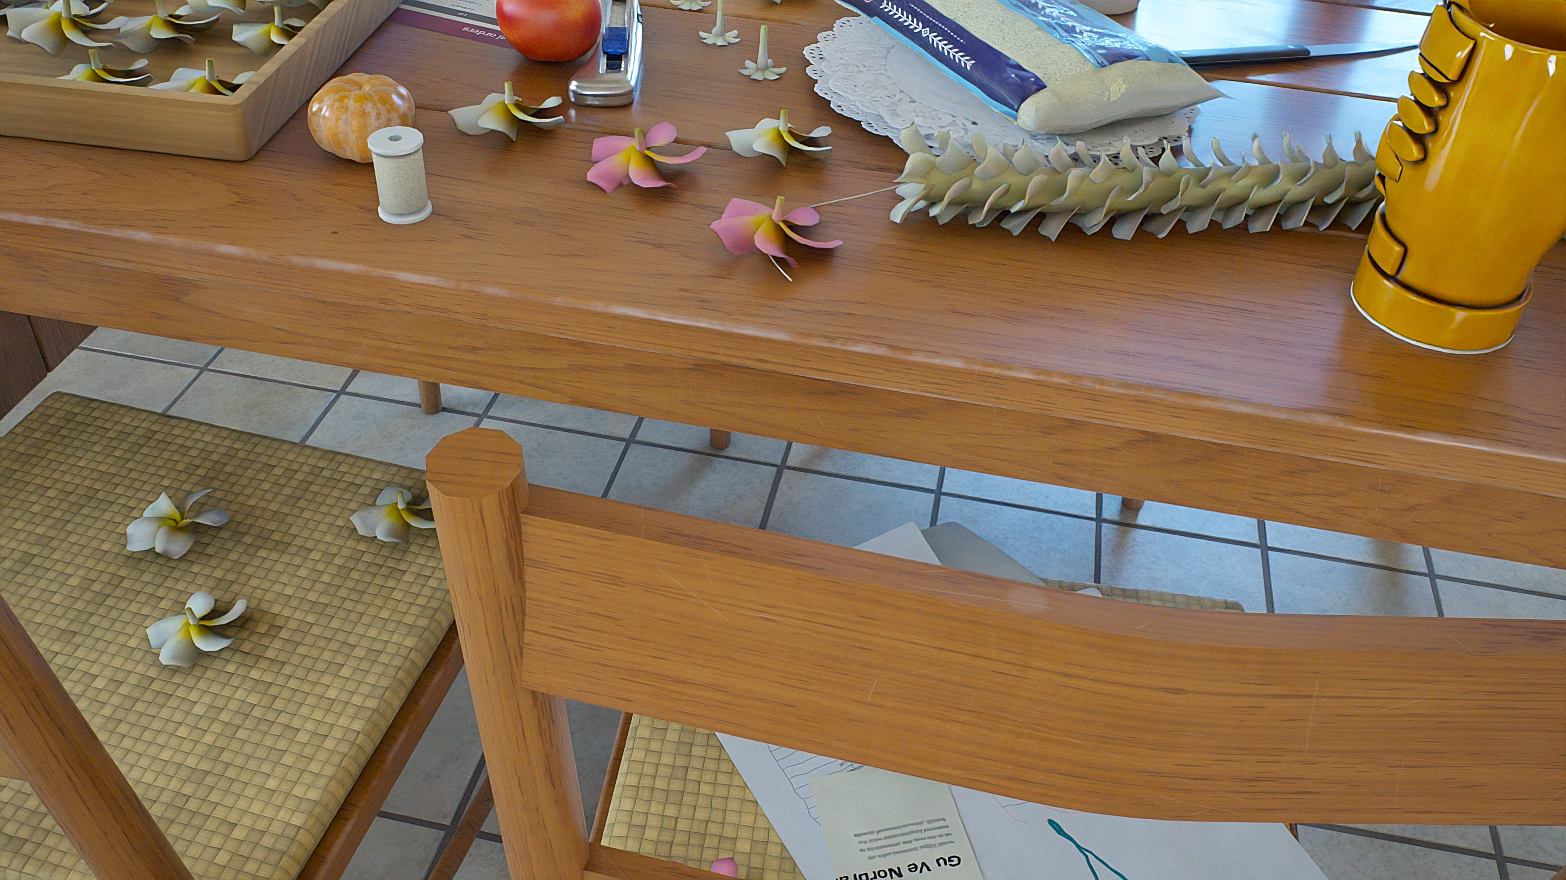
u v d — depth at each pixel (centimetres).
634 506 35.9
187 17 90.8
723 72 89.2
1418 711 34.5
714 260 71.0
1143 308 69.3
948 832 78.8
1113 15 100.3
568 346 77.6
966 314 68.2
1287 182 75.1
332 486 100.1
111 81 82.7
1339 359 66.6
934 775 38.0
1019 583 34.3
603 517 35.5
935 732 36.9
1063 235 74.7
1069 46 81.2
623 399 79.2
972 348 65.9
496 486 34.3
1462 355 67.4
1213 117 87.4
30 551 93.4
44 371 131.9
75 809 57.9
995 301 69.2
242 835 76.7
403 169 70.7
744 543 35.0
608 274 69.5
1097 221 72.9
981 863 77.3
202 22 86.9
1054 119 78.3
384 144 70.2
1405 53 97.5
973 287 70.1
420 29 92.6
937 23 86.2
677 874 49.8
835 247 72.6
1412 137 63.7
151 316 82.9
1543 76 58.4
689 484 170.2
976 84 82.3
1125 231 74.5
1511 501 71.0
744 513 166.5
